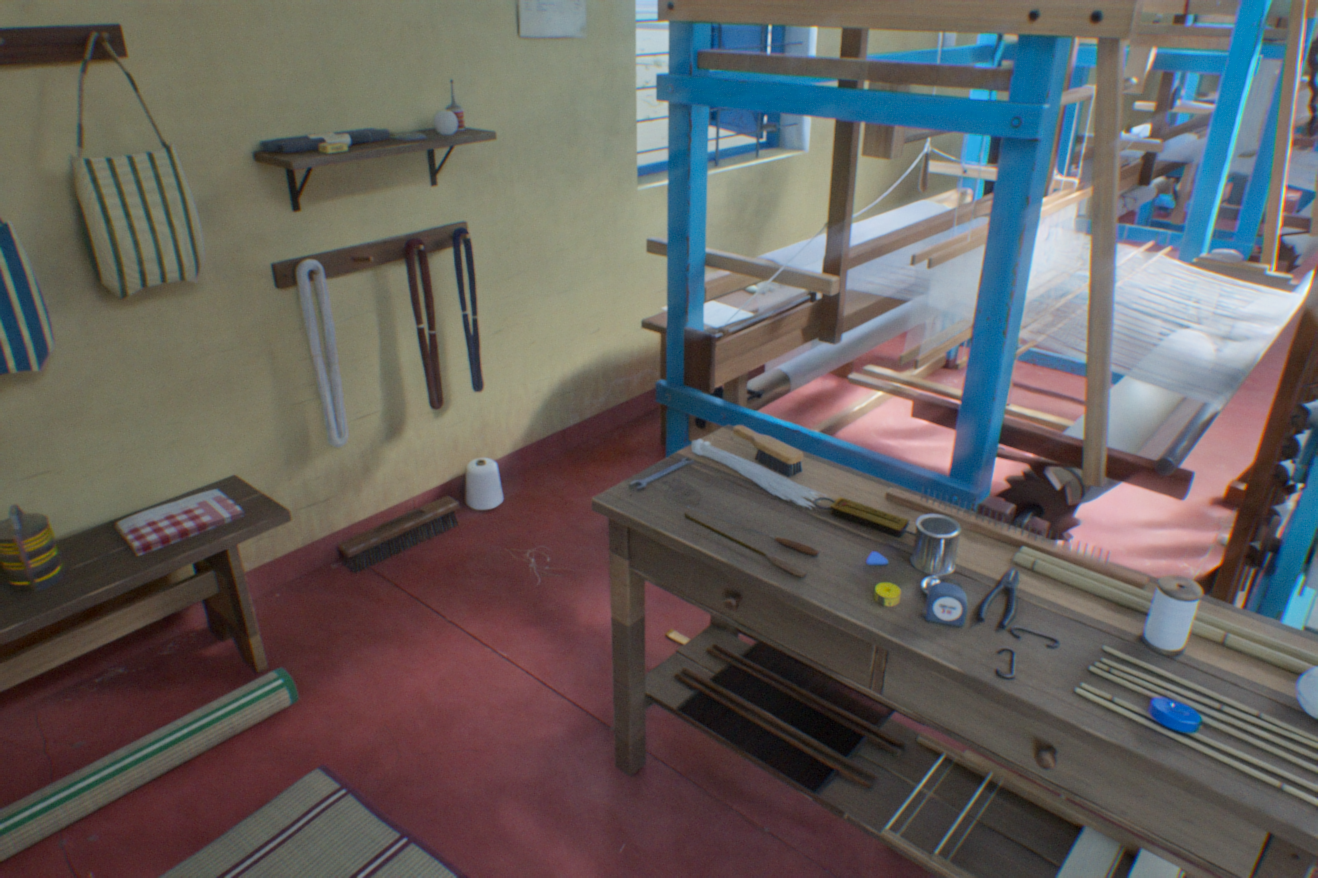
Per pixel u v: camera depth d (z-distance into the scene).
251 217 2.430
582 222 3.358
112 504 2.372
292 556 2.835
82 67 2.001
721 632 2.292
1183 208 6.381
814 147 4.371
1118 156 1.855
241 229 2.420
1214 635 1.444
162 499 2.470
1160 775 1.230
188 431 2.470
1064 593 1.568
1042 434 2.218
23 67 1.957
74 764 2.179
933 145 5.305
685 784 2.136
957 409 2.346
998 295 2.085
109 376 2.276
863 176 4.801
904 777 1.873
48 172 2.050
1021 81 1.900
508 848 1.976
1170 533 3.117
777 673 2.145
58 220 2.092
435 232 2.860
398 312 2.869
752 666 2.165
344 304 2.717
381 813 2.053
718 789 2.123
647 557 1.847
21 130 1.988
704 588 1.763
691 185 2.573
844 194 2.506
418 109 2.713
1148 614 1.506
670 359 2.840
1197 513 3.235
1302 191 5.862
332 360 2.641
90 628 2.219
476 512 3.231
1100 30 1.742
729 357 2.390
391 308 2.845
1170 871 1.640
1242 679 1.373
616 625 1.989
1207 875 1.630
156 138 2.199
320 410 2.760
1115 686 1.359
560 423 3.586
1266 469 2.109
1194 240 3.554
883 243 2.811
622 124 3.366
